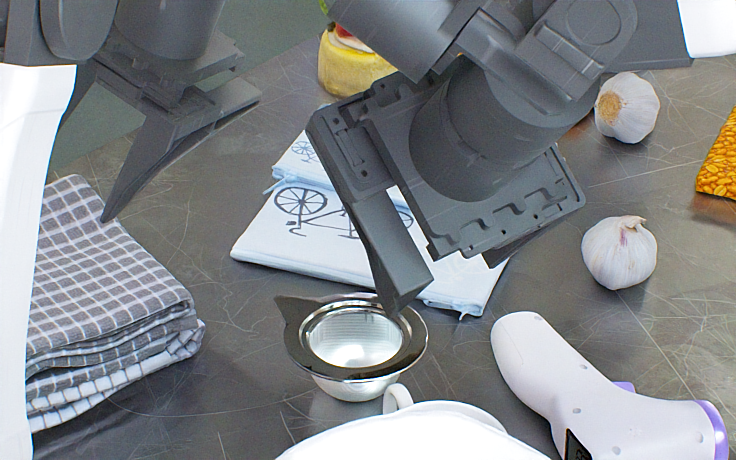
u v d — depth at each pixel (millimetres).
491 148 901
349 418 1180
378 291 1035
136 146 1118
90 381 1172
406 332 1186
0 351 885
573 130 1448
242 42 3288
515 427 1172
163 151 1111
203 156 1422
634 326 1253
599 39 827
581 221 1351
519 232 973
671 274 1299
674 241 1330
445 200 960
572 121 876
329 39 1482
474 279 1275
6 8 844
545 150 914
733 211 1359
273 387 1205
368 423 775
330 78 1485
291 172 1370
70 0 843
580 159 1416
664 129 1448
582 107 880
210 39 1148
